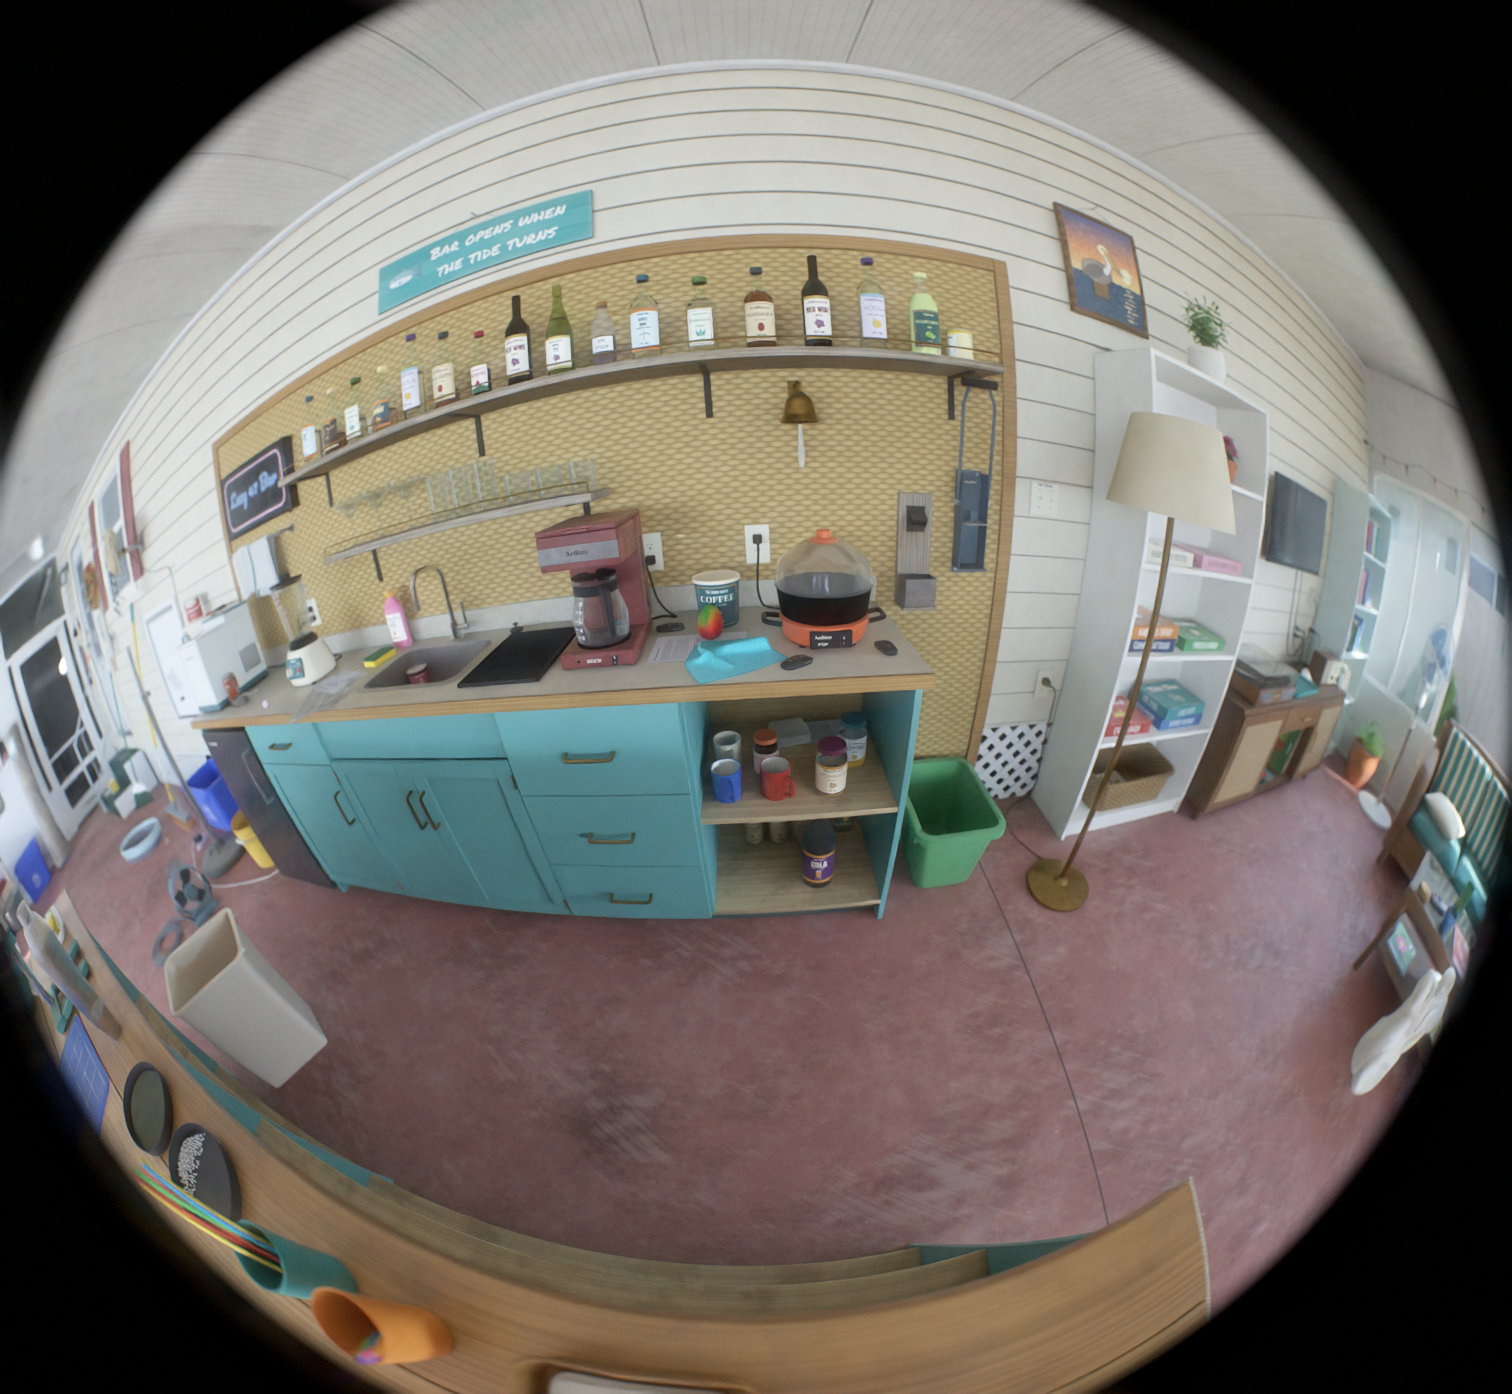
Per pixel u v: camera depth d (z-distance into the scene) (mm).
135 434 785
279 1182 113
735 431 1231
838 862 1558
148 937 865
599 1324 111
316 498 1230
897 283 992
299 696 1159
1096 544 1306
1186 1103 575
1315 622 1389
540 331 1058
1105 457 1151
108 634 1335
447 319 997
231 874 1454
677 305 1045
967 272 947
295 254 694
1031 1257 198
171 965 533
